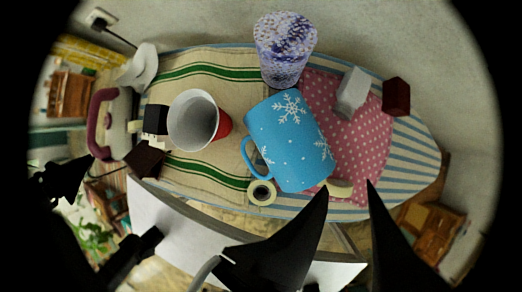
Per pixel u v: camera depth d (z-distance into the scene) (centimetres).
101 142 128.4
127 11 9.4
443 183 54.7
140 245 21.0
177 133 16.2
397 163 24.2
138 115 28.2
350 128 24.0
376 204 5.4
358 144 24.4
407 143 23.4
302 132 15.3
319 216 8.3
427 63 13.3
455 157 57.0
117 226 109.1
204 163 26.6
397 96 17.6
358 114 23.5
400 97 17.5
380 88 22.3
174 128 15.9
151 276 169.7
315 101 23.9
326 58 22.5
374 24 13.5
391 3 7.1
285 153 15.8
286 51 11.8
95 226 80.9
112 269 10.8
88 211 131.4
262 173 26.2
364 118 23.5
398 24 10.1
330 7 14.0
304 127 15.4
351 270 29.9
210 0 14.7
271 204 27.0
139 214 31.4
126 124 25.3
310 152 15.4
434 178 23.6
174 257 32.9
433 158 22.9
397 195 25.2
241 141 23.1
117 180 133.0
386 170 24.7
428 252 49.7
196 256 31.7
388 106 20.3
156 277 166.7
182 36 25.6
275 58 13.0
